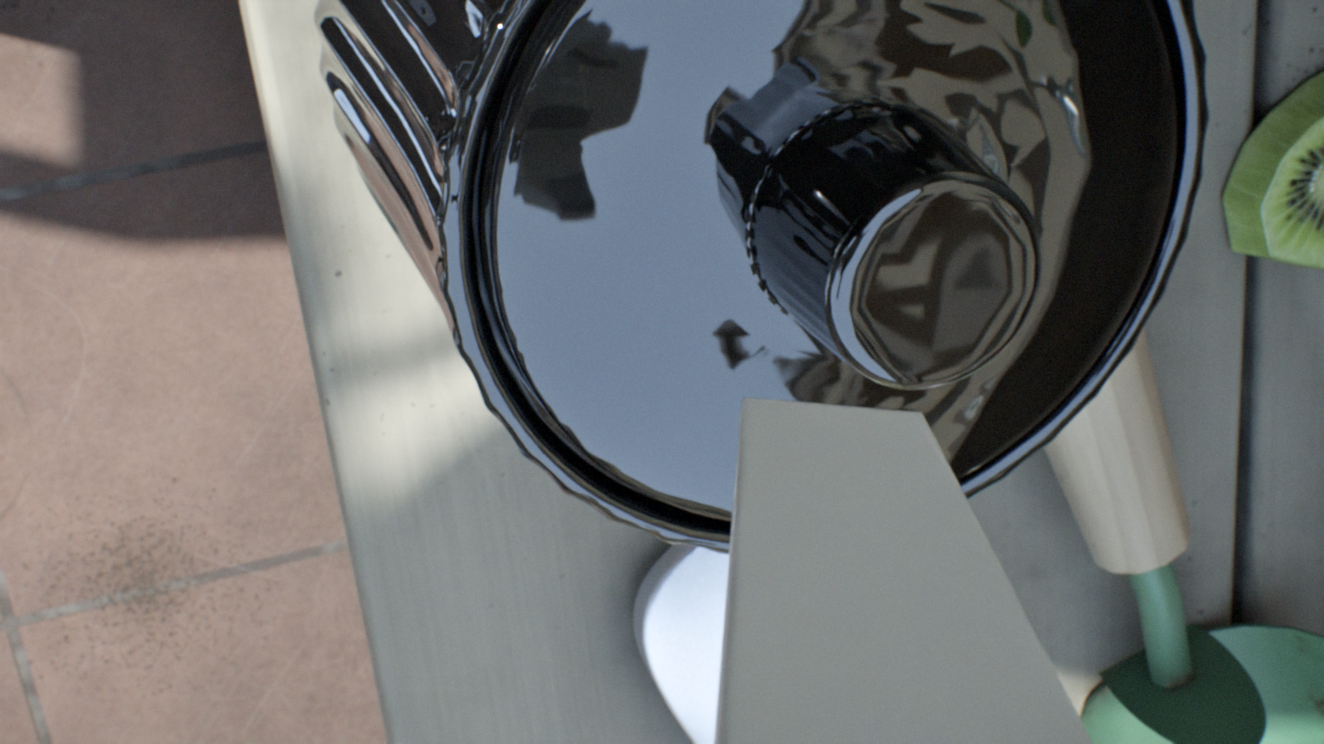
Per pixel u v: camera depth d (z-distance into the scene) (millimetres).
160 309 1259
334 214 355
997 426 271
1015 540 432
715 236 243
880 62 240
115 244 1233
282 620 1380
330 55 312
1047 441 279
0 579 1306
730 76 235
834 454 142
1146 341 390
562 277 241
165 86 1201
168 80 1200
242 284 1268
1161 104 258
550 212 237
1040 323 264
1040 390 271
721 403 254
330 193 353
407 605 394
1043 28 245
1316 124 396
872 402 261
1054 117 251
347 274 361
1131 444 392
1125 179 259
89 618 1336
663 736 426
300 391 1311
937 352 232
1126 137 257
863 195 224
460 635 400
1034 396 271
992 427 271
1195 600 454
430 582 393
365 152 300
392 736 408
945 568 125
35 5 1159
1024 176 253
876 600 120
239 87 1214
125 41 1183
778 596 119
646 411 252
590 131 234
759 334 251
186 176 1228
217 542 1338
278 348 1294
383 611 393
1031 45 245
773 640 113
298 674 1402
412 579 392
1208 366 427
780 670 110
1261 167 400
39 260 1223
